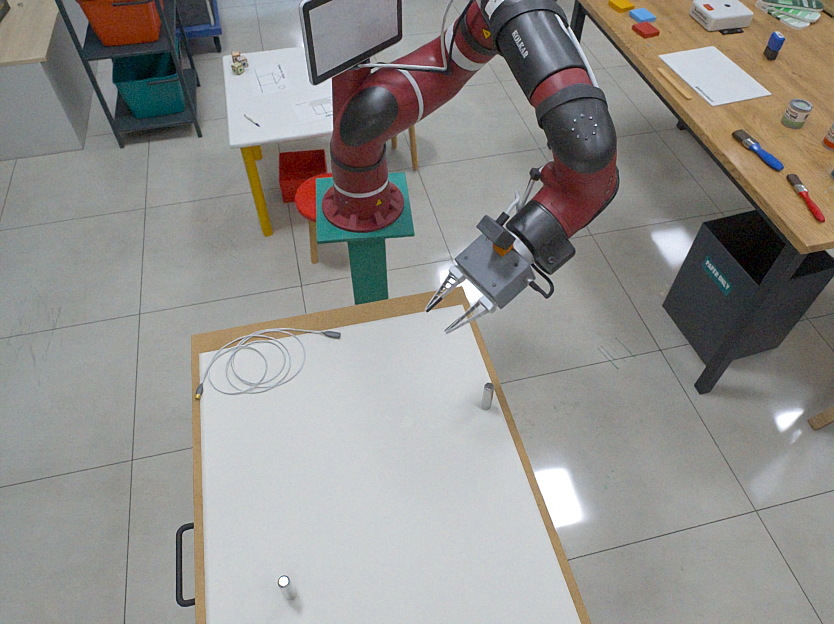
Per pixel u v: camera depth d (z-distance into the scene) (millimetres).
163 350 2169
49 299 2315
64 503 1820
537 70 817
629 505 1821
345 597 911
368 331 1221
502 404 1118
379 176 1449
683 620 1624
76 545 1743
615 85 3247
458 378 1153
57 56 2768
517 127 3008
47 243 2502
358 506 998
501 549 956
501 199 2675
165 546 1743
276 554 950
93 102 3140
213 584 922
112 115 3068
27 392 2060
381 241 1619
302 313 2275
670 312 2255
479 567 939
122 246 2491
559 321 2254
